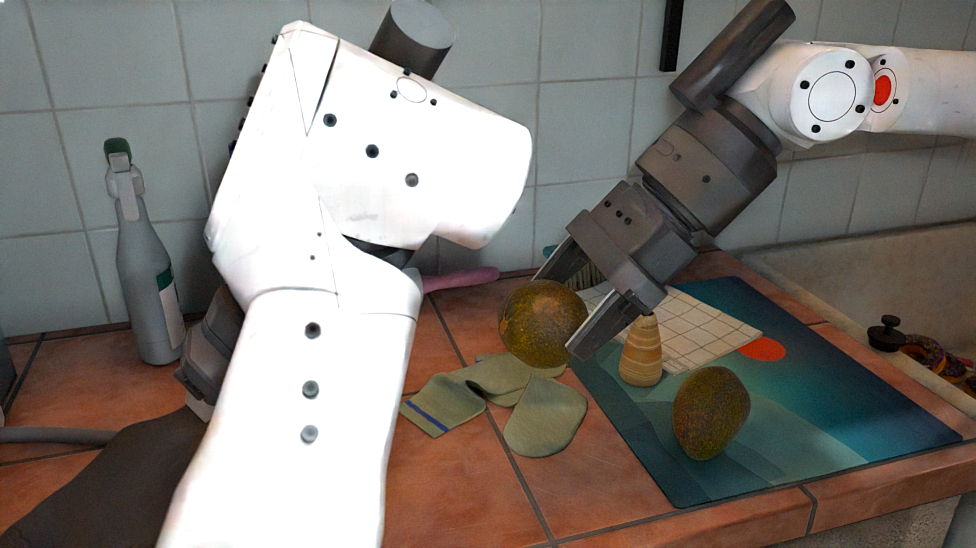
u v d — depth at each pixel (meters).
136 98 0.847
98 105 0.839
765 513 0.646
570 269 0.632
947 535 0.860
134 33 0.819
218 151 0.900
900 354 0.925
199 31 0.838
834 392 0.811
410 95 0.305
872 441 0.734
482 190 0.316
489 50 0.949
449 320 0.959
